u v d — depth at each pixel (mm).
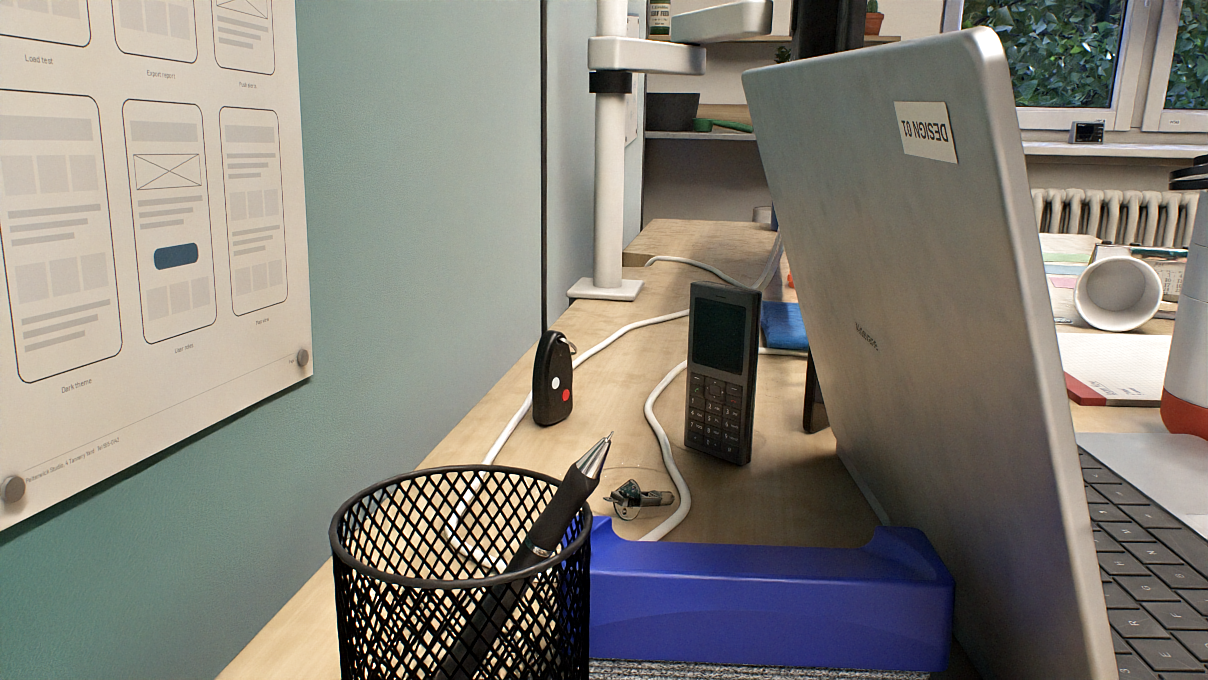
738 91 3237
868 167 315
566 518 292
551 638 270
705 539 485
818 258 462
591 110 1195
